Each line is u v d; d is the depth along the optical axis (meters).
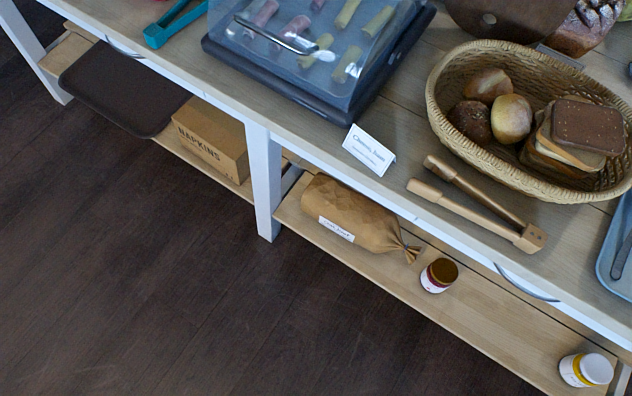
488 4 0.789
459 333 1.135
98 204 1.563
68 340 1.366
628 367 1.116
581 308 0.646
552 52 0.777
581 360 1.018
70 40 1.576
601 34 0.748
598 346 1.119
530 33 0.783
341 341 1.359
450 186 0.714
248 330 1.374
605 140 0.643
